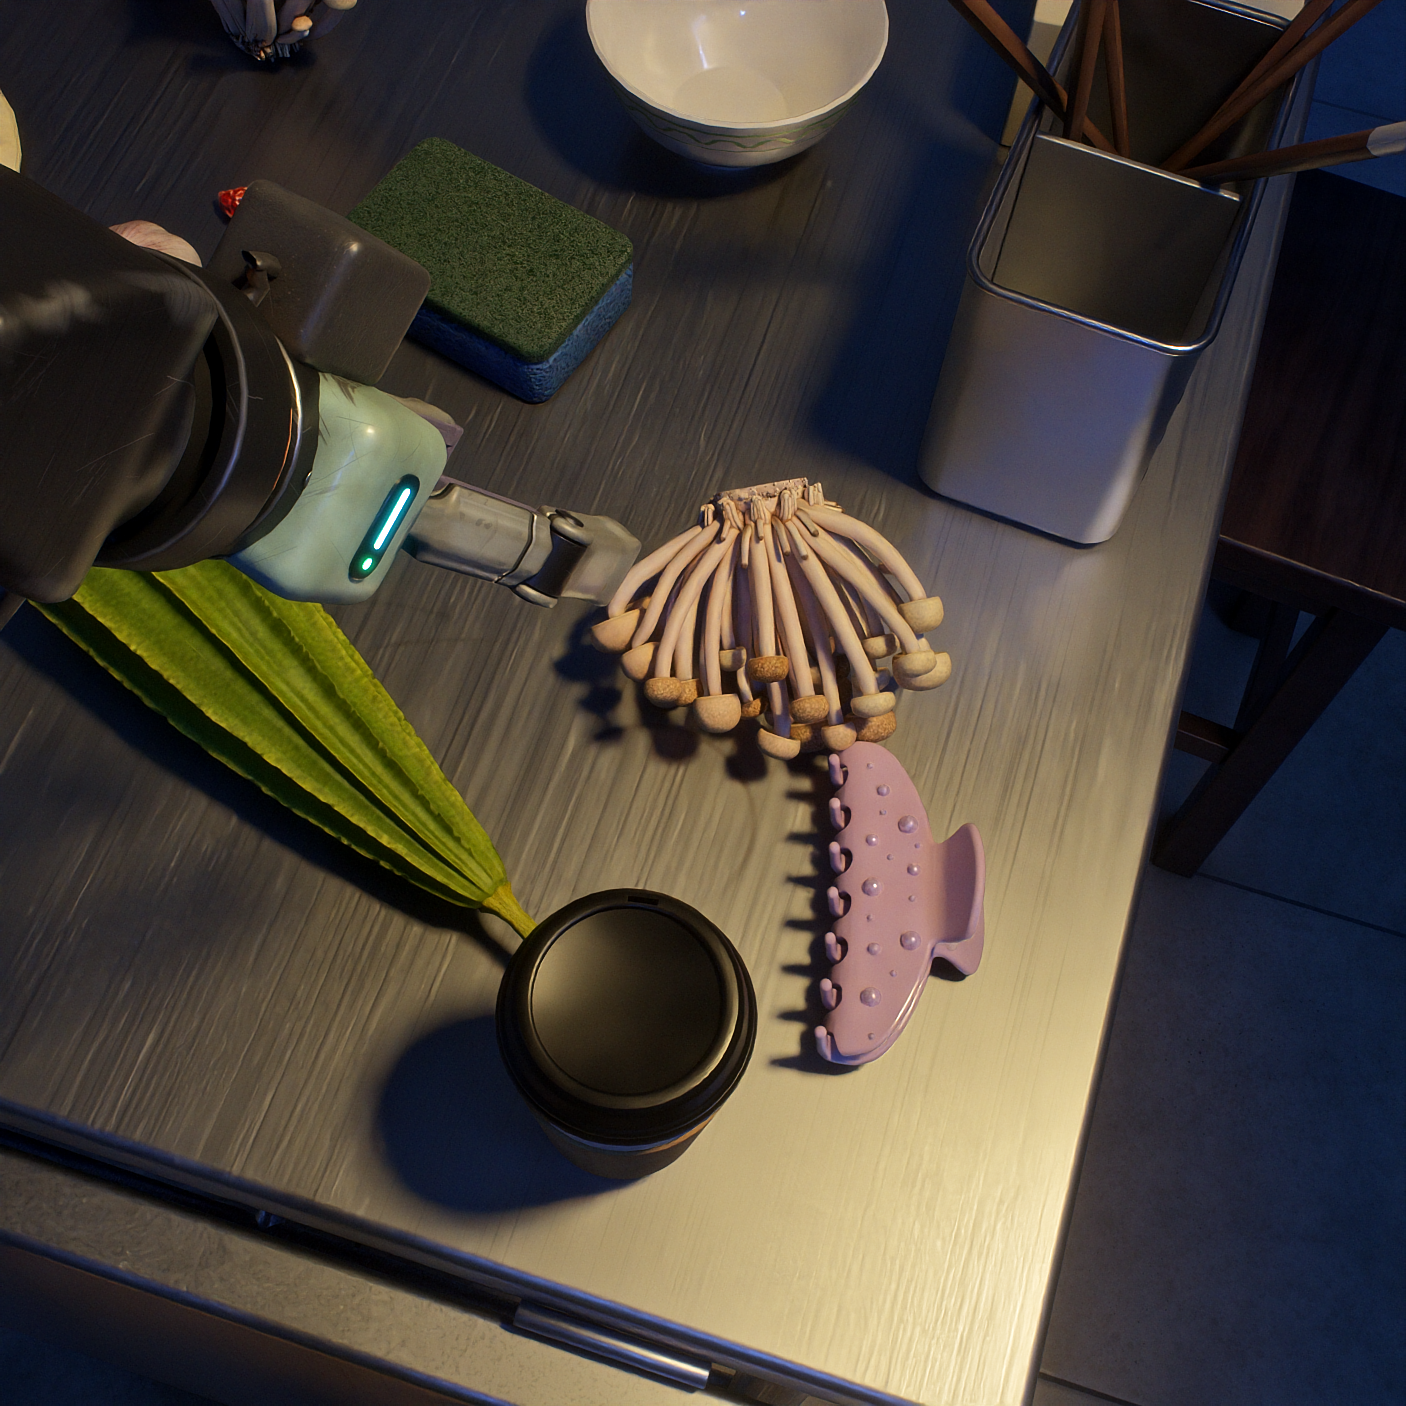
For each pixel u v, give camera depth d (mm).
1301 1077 1331
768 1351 512
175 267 250
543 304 639
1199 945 1375
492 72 732
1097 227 608
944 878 546
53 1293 626
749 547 565
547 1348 539
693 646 578
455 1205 526
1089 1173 1291
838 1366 511
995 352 568
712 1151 537
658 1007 448
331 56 731
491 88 728
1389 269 1102
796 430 658
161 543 251
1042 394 577
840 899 554
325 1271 546
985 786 596
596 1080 439
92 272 214
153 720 592
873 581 569
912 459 655
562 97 727
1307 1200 1290
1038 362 565
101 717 592
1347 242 1110
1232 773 1242
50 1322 731
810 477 649
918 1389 509
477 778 589
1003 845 587
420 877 546
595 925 455
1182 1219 1279
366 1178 528
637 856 579
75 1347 802
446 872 540
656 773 593
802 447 655
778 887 577
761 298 685
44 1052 541
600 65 667
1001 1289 523
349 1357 536
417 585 621
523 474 644
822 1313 518
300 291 268
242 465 250
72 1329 727
